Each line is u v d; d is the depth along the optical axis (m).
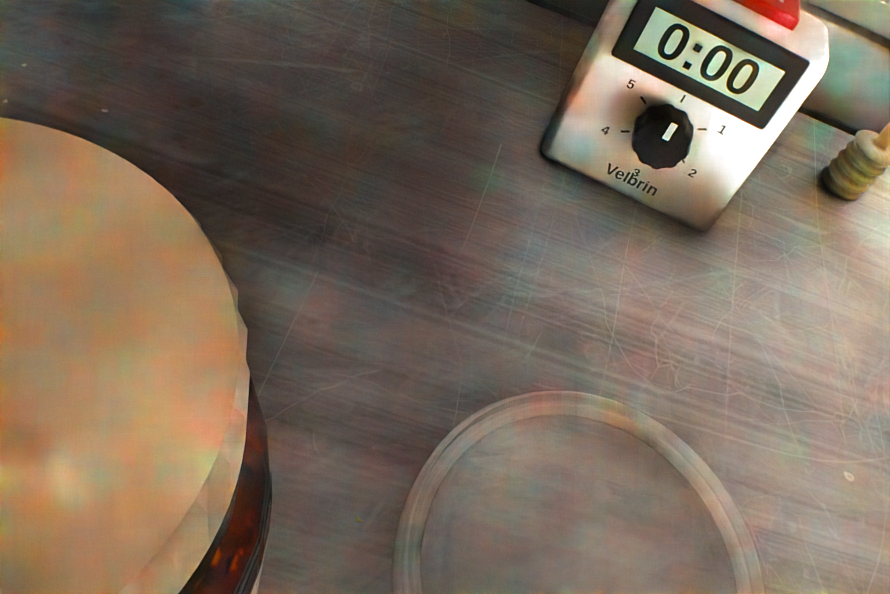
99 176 0.080
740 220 0.282
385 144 0.249
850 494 0.222
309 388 0.192
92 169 0.080
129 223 0.078
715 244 0.269
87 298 0.072
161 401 0.068
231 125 0.235
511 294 0.228
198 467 0.066
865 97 0.340
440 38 0.292
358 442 0.187
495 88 0.284
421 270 0.224
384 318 0.210
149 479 0.064
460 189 0.247
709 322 0.246
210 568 0.085
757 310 0.256
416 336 0.210
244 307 0.199
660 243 0.261
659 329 0.238
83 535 0.060
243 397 0.078
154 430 0.066
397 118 0.258
